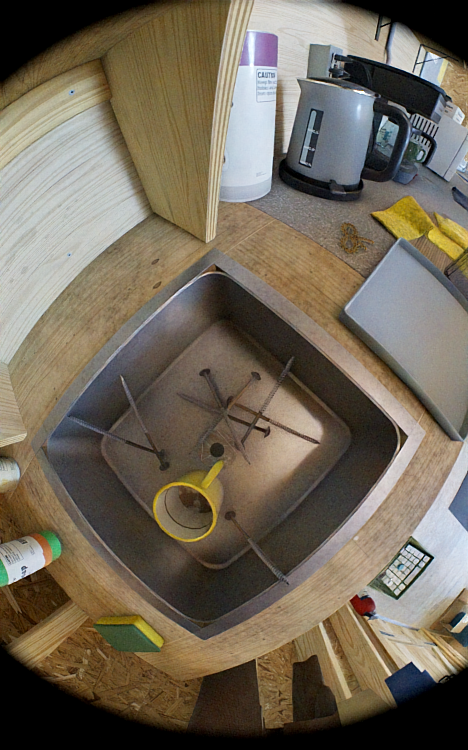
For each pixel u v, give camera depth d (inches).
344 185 11.00
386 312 9.28
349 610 24.25
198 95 2.97
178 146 5.42
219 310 13.80
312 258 10.38
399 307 9.37
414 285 9.80
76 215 8.02
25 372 9.06
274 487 12.05
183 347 14.10
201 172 6.16
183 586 7.48
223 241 10.83
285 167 12.20
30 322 9.67
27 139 2.44
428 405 7.70
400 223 11.20
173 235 11.17
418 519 6.56
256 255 10.47
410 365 8.51
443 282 9.64
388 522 6.72
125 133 5.88
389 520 6.74
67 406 8.40
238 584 7.63
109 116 4.63
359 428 11.40
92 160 6.19
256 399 13.60
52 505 6.98
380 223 11.50
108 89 3.00
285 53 4.46
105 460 12.35
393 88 5.04
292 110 10.40
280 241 10.75
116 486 11.16
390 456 7.79
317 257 10.41
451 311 9.35
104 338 9.41
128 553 7.18
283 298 9.60
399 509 6.85
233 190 10.91
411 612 23.34
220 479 12.27
